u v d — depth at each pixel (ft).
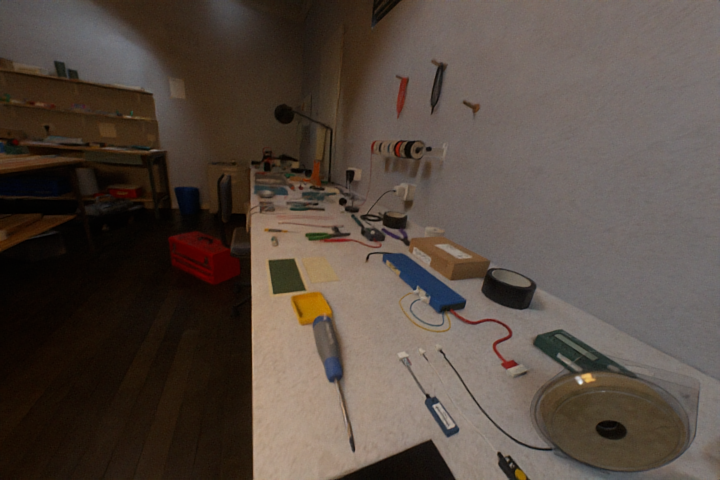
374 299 1.686
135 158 8.729
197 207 10.907
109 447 2.730
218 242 6.329
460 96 2.879
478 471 0.807
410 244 2.570
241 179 10.216
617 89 1.652
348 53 6.038
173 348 4.055
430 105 3.360
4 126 8.625
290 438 0.838
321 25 8.152
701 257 1.361
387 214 3.396
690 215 1.391
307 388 1.017
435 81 3.173
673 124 1.438
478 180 2.683
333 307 1.552
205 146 10.936
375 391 1.037
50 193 8.574
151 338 4.198
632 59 1.584
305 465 0.772
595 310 1.791
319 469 0.767
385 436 0.877
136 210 9.036
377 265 2.199
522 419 0.991
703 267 1.356
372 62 4.889
